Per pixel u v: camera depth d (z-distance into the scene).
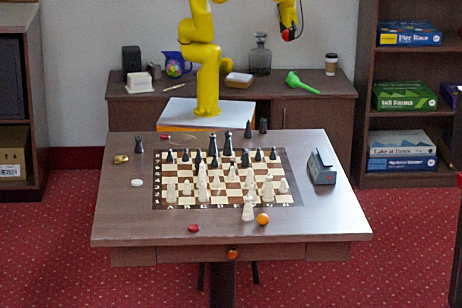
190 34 3.579
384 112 4.209
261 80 4.224
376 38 4.164
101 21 4.251
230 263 2.853
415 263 3.688
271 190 2.596
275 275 3.578
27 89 3.908
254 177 2.764
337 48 4.401
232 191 2.665
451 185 4.403
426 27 4.195
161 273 3.578
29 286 3.469
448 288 3.506
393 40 4.097
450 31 4.377
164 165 2.840
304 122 4.110
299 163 2.874
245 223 2.471
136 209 2.542
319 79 4.253
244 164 2.831
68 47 4.288
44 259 3.668
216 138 3.067
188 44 3.643
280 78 4.258
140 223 2.461
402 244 3.840
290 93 4.051
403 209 4.162
